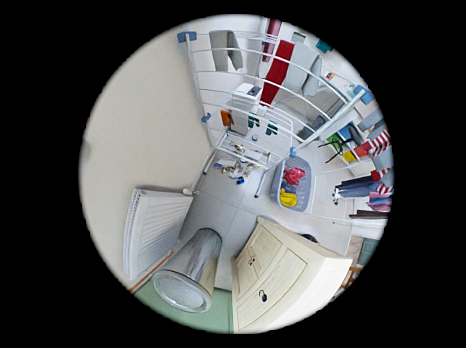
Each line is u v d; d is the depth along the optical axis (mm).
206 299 123
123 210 159
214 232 684
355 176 1046
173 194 437
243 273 372
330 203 873
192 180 736
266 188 871
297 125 1203
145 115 163
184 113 332
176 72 155
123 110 85
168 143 331
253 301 147
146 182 271
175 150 399
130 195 194
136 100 106
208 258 343
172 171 437
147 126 191
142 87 97
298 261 177
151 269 284
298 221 792
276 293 128
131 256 115
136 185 219
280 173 736
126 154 150
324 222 792
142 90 103
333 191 932
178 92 228
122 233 138
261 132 1061
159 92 159
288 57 117
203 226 729
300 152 1040
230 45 117
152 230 259
